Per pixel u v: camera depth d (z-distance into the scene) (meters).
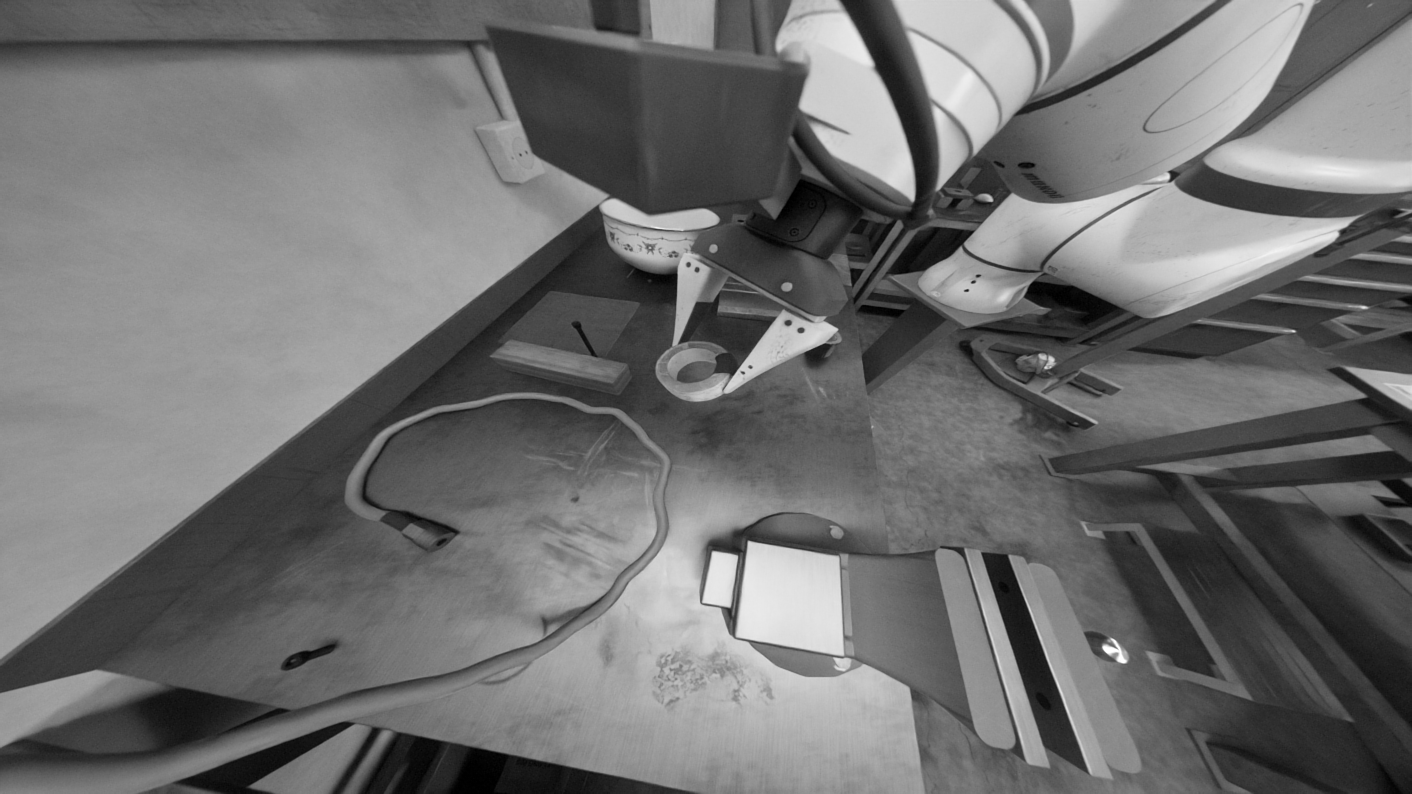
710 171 0.071
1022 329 1.803
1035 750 0.161
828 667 0.268
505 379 0.477
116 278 0.225
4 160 0.184
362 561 0.312
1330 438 0.750
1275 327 1.524
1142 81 0.119
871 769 0.241
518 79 0.074
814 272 0.144
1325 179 0.281
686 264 0.199
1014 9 0.079
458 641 0.277
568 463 0.393
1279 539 1.152
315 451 0.358
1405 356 1.988
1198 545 0.961
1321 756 0.787
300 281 0.316
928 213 0.122
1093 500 1.213
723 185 0.077
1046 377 1.527
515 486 0.370
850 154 0.103
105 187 0.214
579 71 0.058
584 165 0.077
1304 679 0.761
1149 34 0.103
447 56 0.396
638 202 0.070
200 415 0.276
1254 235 0.328
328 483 0.360
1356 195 0.282
